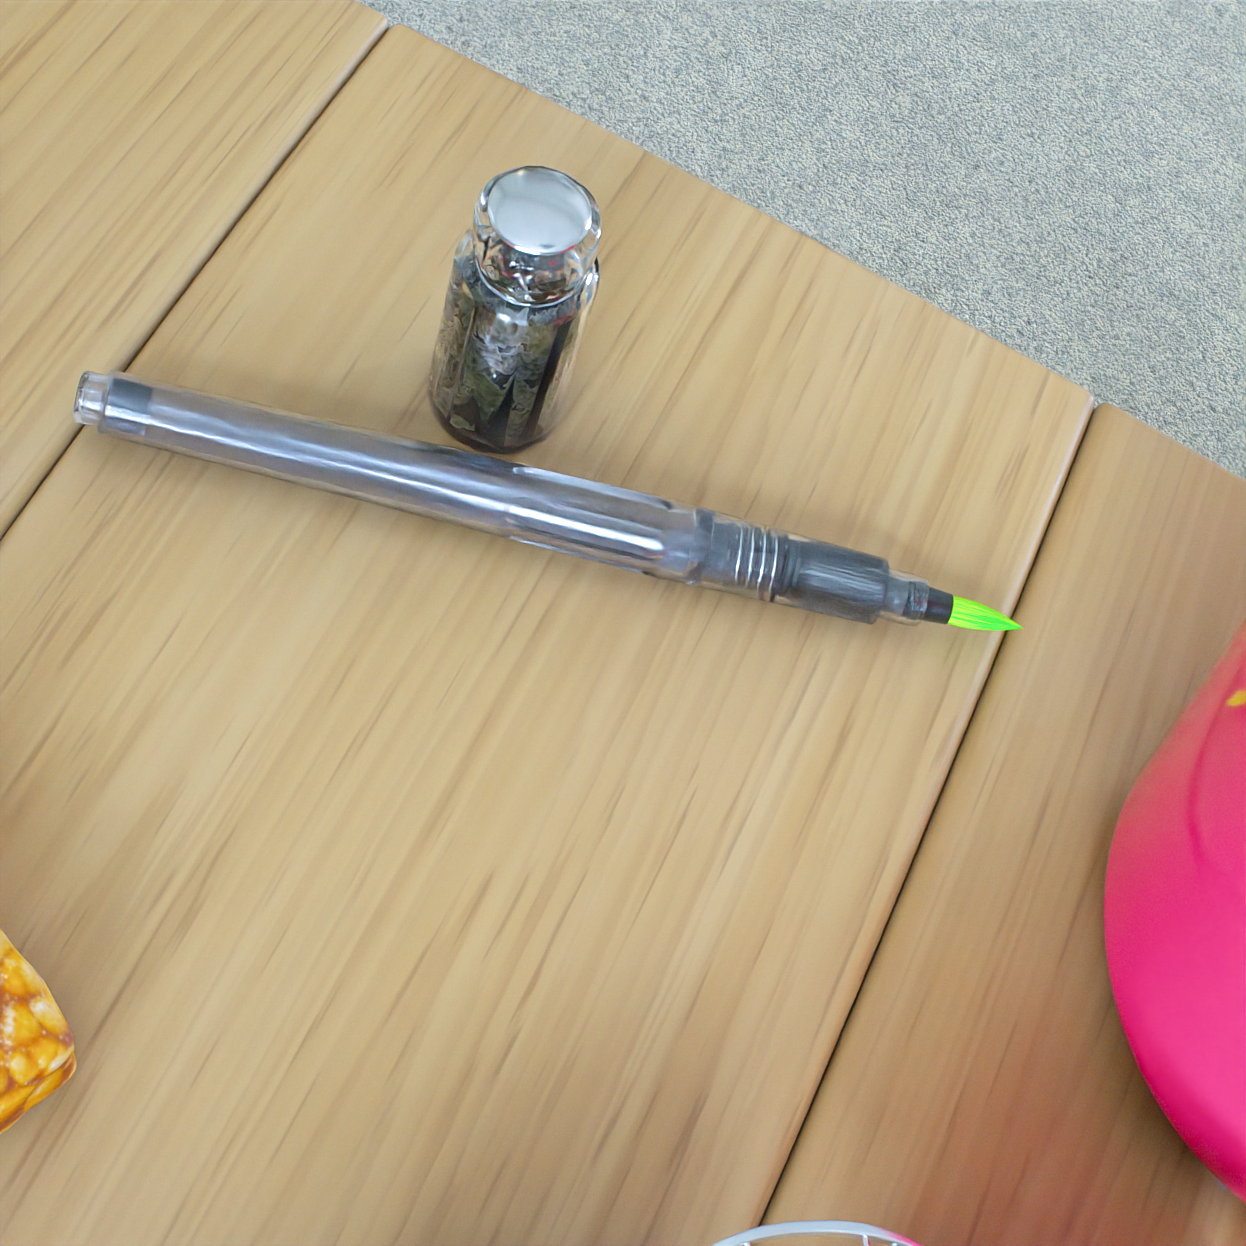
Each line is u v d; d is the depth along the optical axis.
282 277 0.351
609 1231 0.286
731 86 1.463
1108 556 0.360
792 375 0.364
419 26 1.428
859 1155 0.299
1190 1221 0.304
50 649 0.309
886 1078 0.306
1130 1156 0.308
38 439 0.326
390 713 0.317
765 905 0.315
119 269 0.345
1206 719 0.289
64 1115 0.277
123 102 0.362
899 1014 0.311
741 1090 0.300
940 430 0.365
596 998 0.302
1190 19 1.612
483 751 0.317
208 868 0.299
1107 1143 0.308
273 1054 0.288
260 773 0.308
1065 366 1.405
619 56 1.454
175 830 0.300
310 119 0.370
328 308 0.350
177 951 0.292
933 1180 0.299
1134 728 0.344
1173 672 0.351
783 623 0.339
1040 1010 0.316
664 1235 0.287
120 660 0.311
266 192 0.359
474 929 0.303
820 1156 0.298
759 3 1.510
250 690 0.314
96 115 0.359
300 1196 0.279
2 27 0.365
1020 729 0.339
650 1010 0.303
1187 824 0.288
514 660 0.326
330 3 0.383
